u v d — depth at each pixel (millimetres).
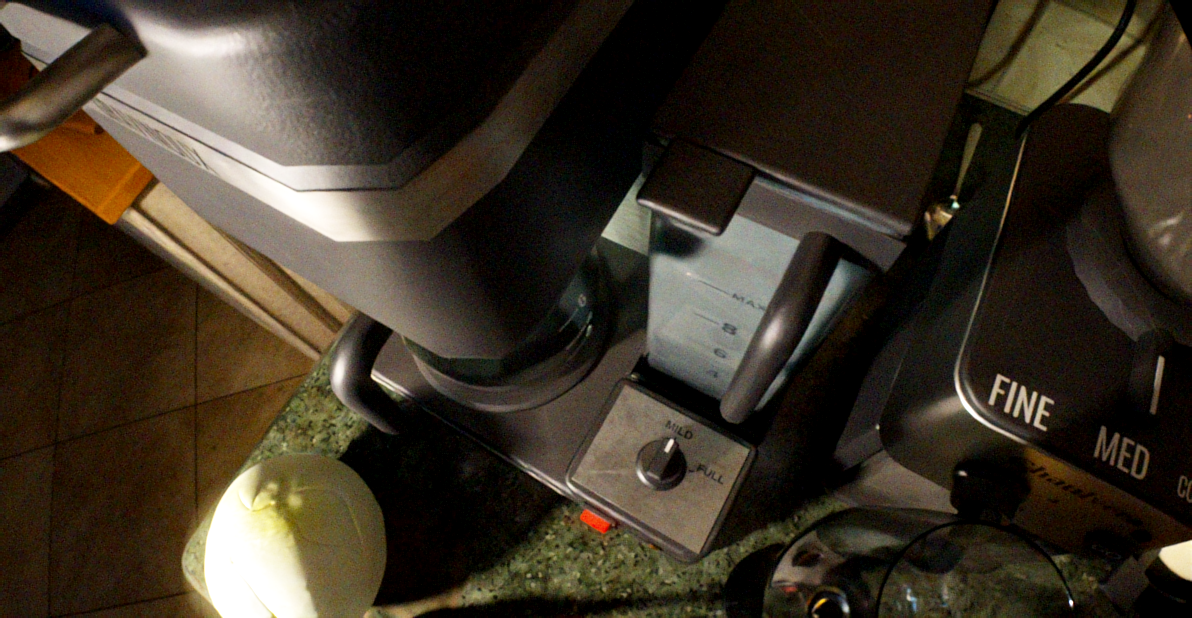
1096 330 193
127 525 1374
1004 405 188
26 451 1500
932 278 297
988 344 197
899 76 165
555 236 175
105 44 94
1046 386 188
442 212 124
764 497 370
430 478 404
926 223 423
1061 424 183
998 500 209
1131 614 304
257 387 1480
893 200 149
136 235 1245
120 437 1475
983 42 430
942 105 159
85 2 95
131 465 1438
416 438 417
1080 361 190
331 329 1125
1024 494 210
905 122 159
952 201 421
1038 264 206
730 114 167
